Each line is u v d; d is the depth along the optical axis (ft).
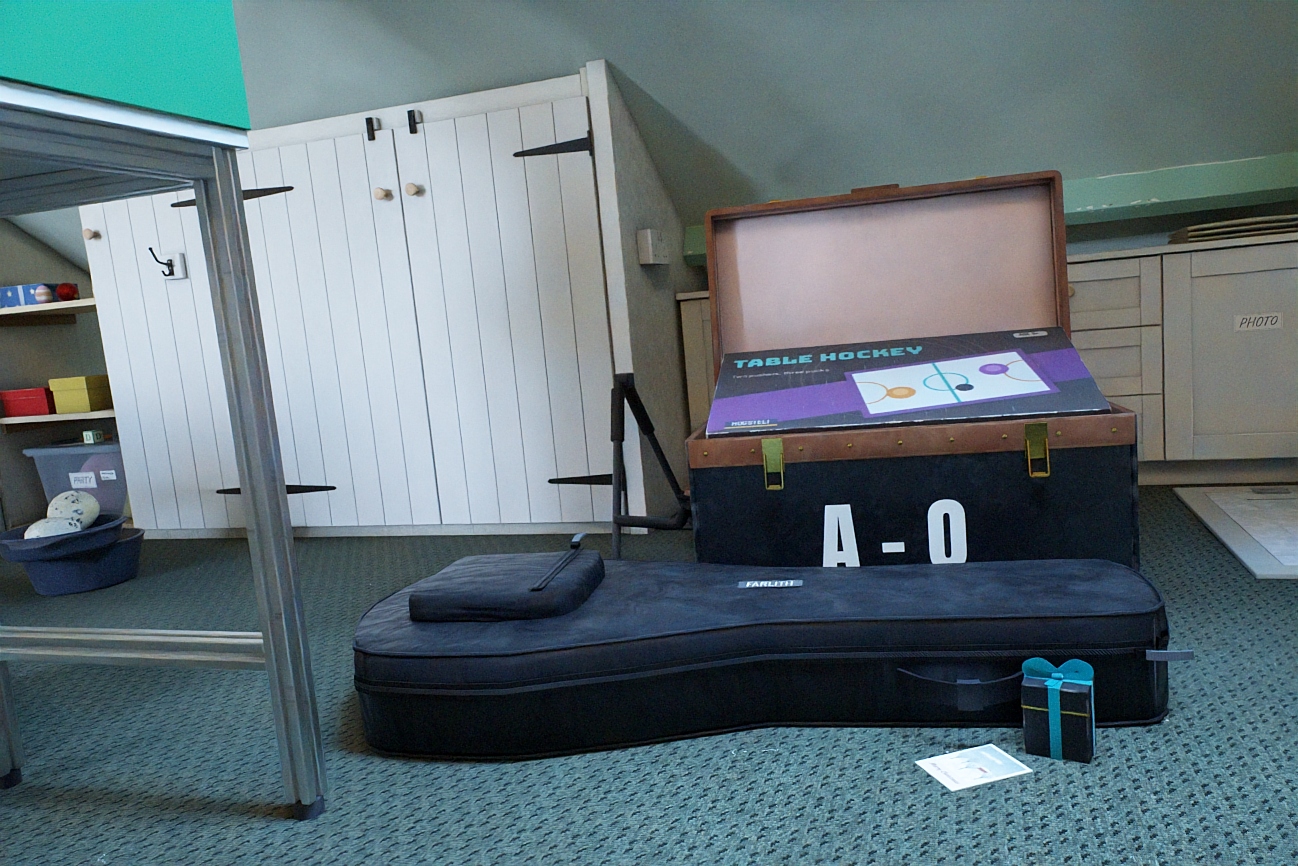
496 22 7.211
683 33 7.138
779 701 4.123
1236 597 5.261
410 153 8.046
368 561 7.890
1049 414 5.059
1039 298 6.560
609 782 3.799
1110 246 8.920
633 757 3.992
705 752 3.979
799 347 6.351
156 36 3.100
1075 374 5.397
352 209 8.304
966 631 3.927
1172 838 3.118
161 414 9.318
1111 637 3.831
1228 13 6.582
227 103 3.374
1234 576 5.608
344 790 3.943
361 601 6.718
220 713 4.902
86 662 3.969
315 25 7.416
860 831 3.301
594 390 7.864
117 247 9.160
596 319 7.760
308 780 3.702
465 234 8.006
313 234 8.466
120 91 2.961
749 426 5.430
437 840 3.491
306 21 7.388
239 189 3.481
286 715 3.702
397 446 8.543
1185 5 6.550
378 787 3.940
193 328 9.036
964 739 3.896
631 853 3.291
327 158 8.301
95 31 2.890
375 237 8.279
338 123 8.280
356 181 8.248
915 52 7.107
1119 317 7.810
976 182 6.439
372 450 8.632
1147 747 3.712
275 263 8.638
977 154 8.039
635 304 7.867
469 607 4.366
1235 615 4.999
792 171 8.442
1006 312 6.604
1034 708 3.685
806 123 7.882
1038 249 6.557
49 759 4.544
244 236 3.493
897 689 3.984
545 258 7.816
